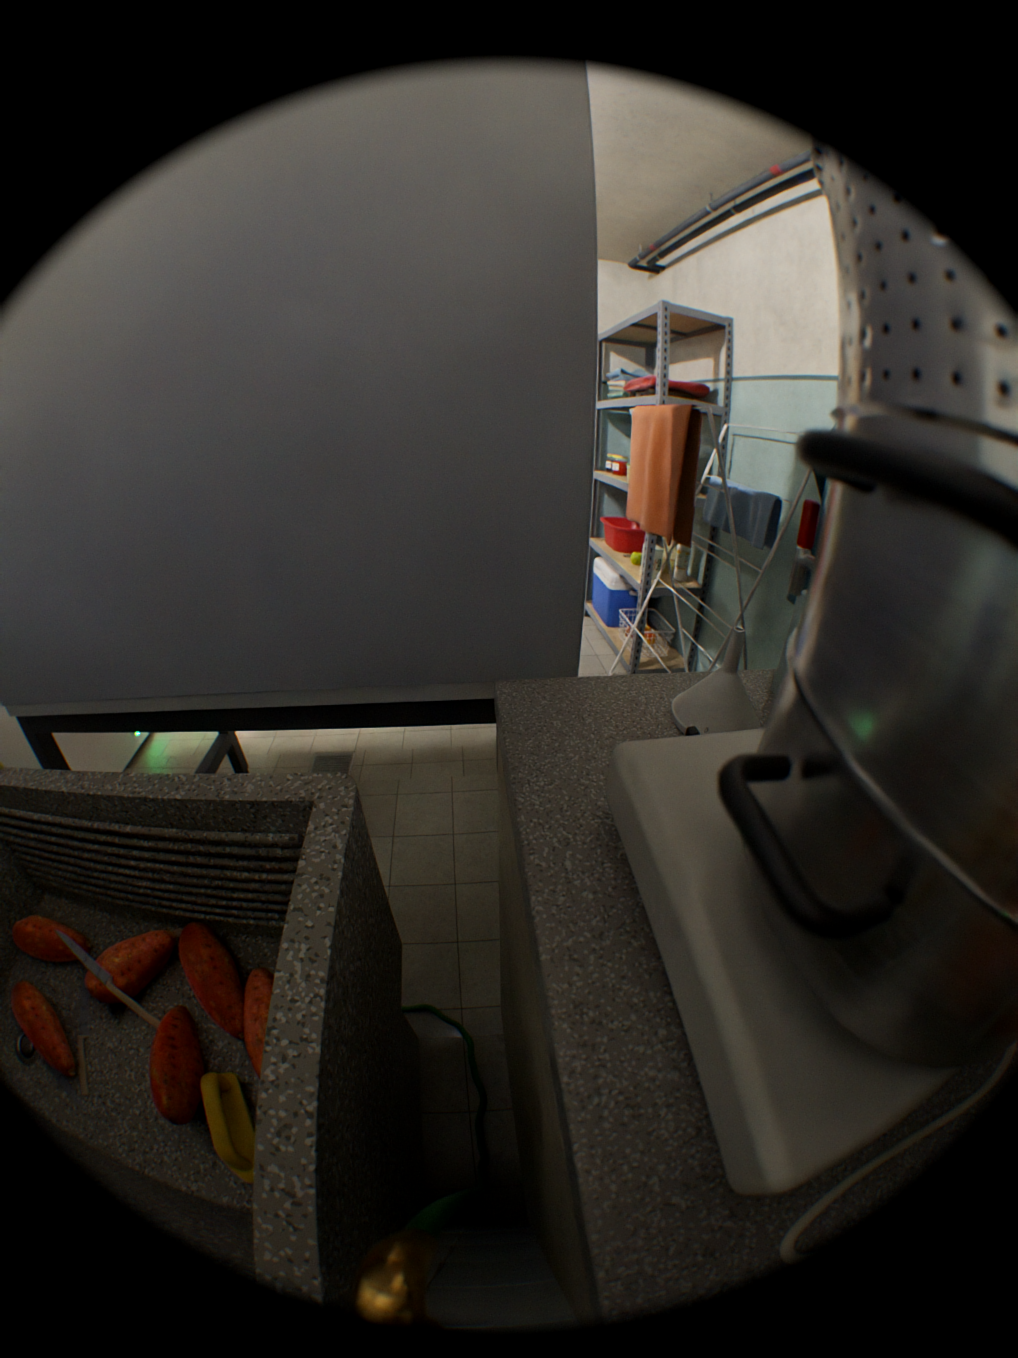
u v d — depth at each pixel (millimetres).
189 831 450
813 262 757
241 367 357
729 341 1361
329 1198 155
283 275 304
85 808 434
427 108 183
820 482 1077
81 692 545
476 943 1135
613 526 2357
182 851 484
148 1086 332
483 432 434
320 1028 253
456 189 268
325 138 193
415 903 1239
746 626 1708
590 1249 95
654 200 1017
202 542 460
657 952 247
